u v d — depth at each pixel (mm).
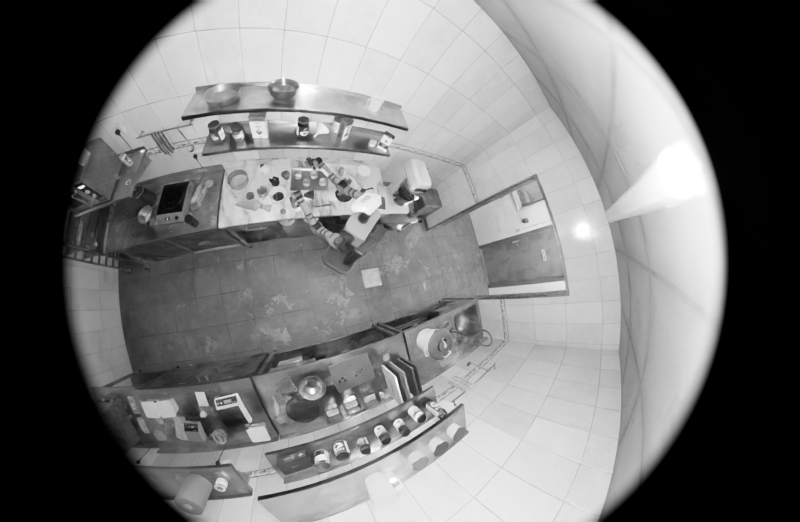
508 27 299
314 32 386
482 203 2140
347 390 1325
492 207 3552
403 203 2113
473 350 2059
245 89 526
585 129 478
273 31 294
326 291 2229
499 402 1033
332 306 2231
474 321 2416
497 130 1461
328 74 691
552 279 2570
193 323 1252
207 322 1362
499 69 706
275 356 1587
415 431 985
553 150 1143
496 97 999
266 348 1694
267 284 1861
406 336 1725
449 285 3342
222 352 1385
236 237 1394
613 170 384
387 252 2795
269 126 892
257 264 1833
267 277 1875
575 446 360
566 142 995
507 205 3210
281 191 1335
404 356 1669
